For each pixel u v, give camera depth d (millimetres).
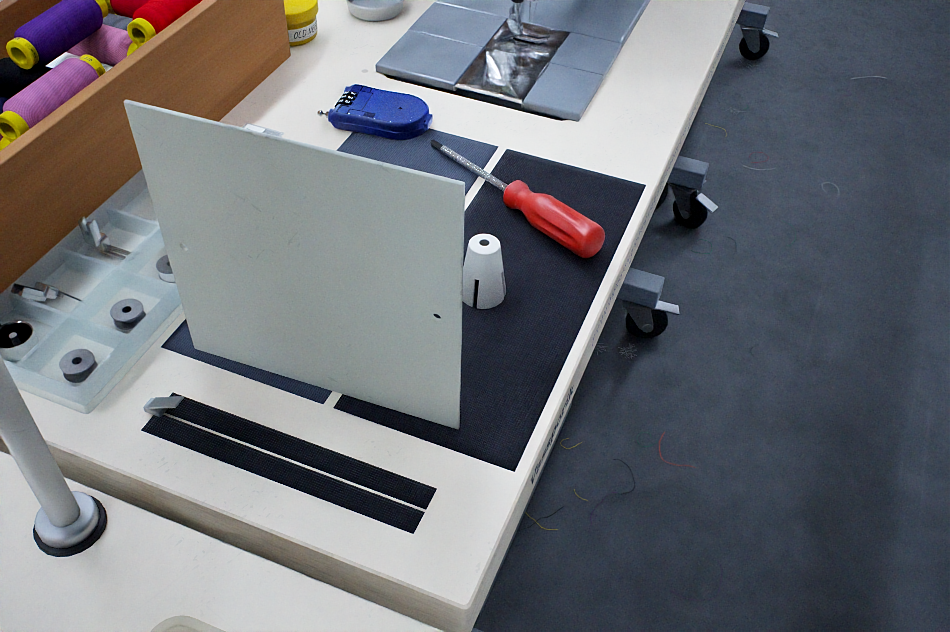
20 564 485
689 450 1488
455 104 805
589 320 624
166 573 484
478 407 567
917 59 2391
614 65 859
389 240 463
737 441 1504
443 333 498
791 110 2203
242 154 457
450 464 538
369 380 551
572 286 646
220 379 578
